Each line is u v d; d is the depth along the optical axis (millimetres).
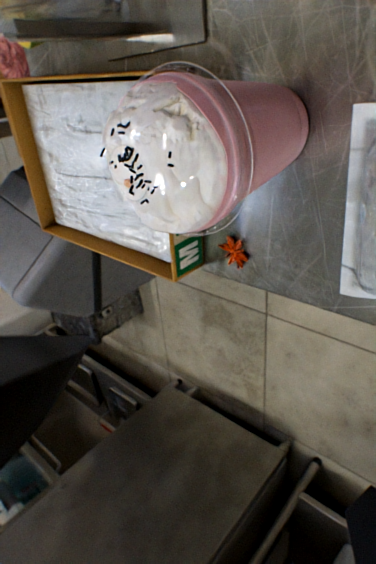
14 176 1102
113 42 376
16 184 1088
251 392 1874
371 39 242
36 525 1464
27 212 1039
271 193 336
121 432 1810
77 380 2767
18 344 55
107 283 1185
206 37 312
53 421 2848
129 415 2400
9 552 1391
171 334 2123
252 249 378
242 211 366
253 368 1786
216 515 1438
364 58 248
